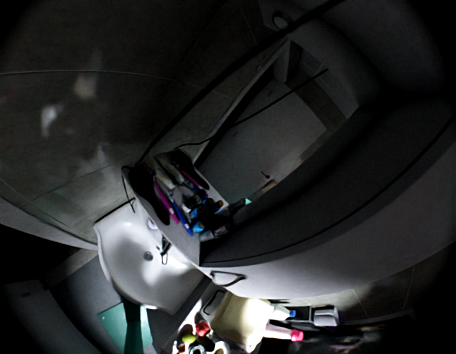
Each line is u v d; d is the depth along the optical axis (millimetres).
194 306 379
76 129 137
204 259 291
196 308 373
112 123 222
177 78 273
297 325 317
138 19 84
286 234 155
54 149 103
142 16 83
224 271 207
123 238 484
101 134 211
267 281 155
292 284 129
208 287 501
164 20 114
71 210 215
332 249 81
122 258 415
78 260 438
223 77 83
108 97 165
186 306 400
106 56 99
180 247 283
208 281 554
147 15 86
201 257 295
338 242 76
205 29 183
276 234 176
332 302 240
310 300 313
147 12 81
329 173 164
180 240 297
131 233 530
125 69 150
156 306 296
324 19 66
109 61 110
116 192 437
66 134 119
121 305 438
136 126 307
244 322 267
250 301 360
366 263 54
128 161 387
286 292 146
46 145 82
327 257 86
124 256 433
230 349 212
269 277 148
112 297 445
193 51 222
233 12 138
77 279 328
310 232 117
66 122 107
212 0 113
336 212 99
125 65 143
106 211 443
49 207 123
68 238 221
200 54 219
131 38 106
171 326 270
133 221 543
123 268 377
